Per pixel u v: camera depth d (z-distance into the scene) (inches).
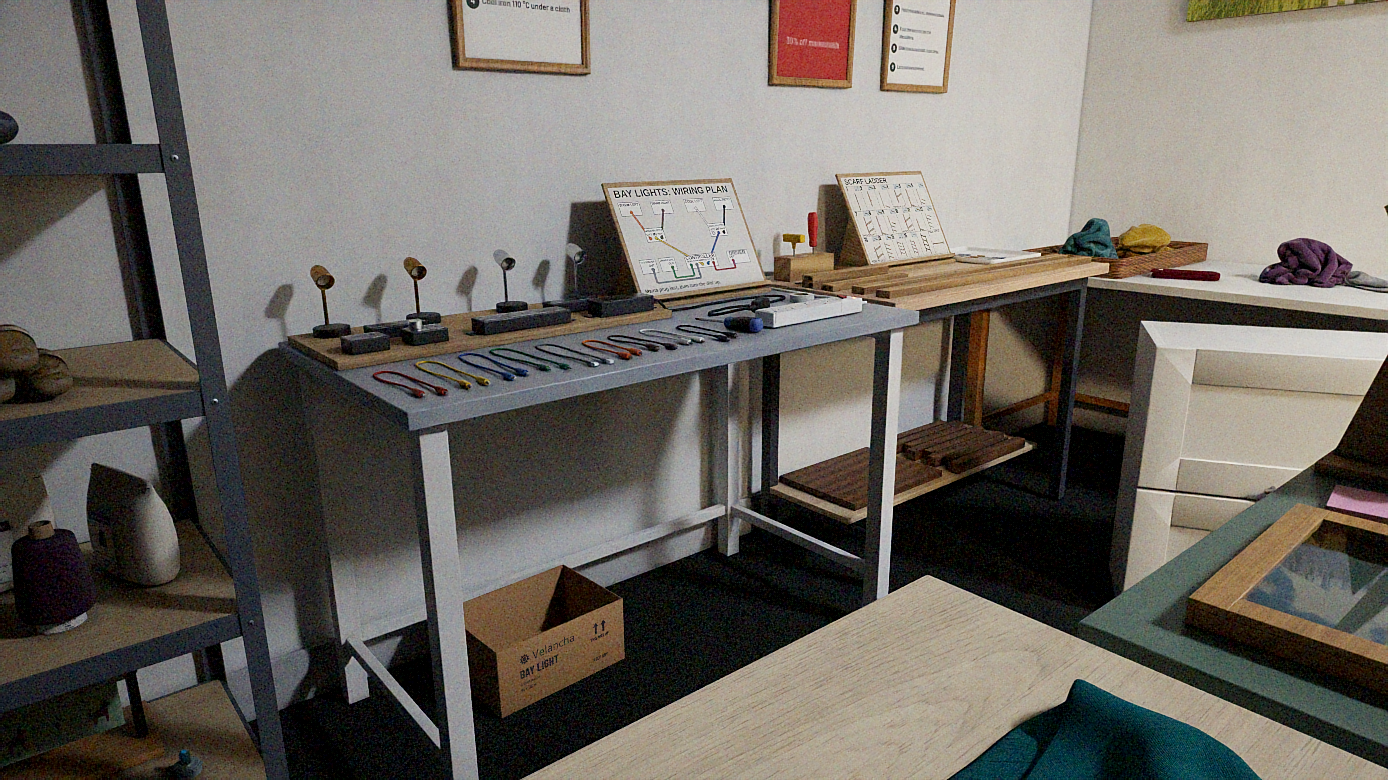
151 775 63.94
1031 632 25.52
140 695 66.39
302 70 71.18
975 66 127.89
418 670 86.23
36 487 60.41
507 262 81.84
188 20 65.56
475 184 82.60
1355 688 24.07
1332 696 23.74
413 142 78.09
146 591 59.63
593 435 97.37
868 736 21.09
